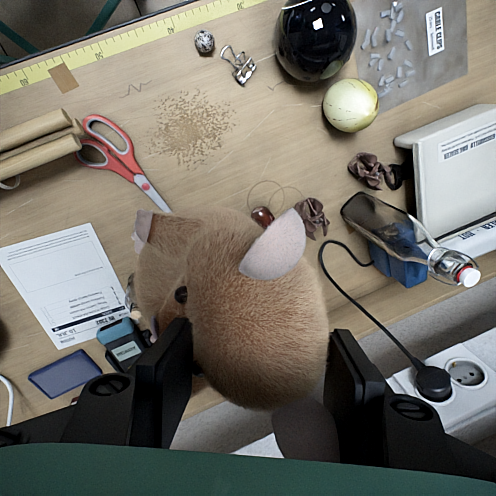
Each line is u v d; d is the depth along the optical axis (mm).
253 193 549
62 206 481
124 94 442
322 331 121
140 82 441
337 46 395
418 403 80
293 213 89
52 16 1041
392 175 604
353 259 664
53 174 461
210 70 457
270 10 445
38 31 1048
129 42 420
